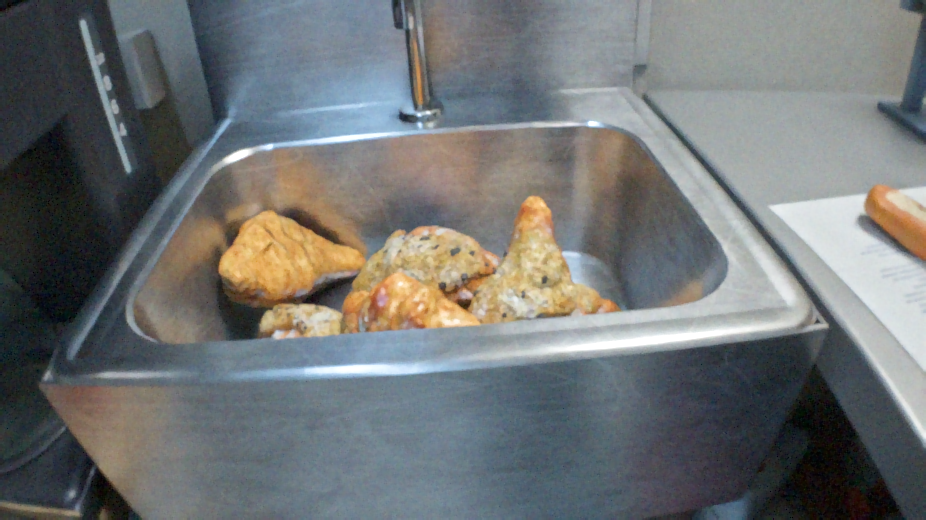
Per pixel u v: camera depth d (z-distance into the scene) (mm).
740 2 505
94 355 268
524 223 382
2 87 256
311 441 283
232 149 472
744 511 696
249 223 463
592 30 504
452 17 491
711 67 547
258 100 525
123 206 396
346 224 516
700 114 488
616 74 530
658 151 422
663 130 450
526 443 293
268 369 256
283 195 497
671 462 316
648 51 532
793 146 430
